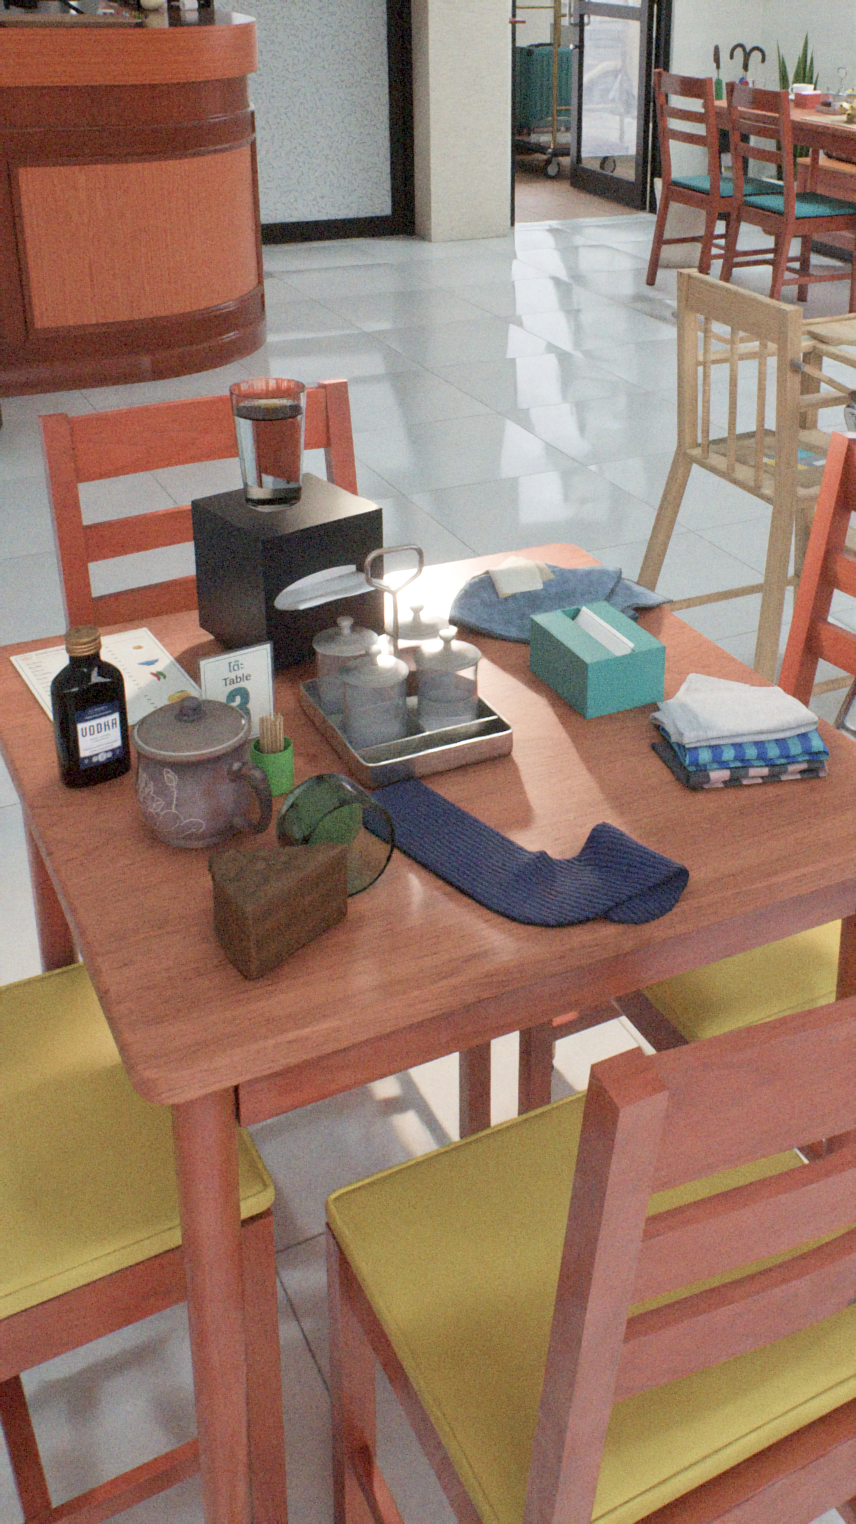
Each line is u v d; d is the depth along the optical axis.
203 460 2.057
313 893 1.195
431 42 7.532
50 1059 1.523
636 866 1.280
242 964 1.164
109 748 1.411
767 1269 1.026
